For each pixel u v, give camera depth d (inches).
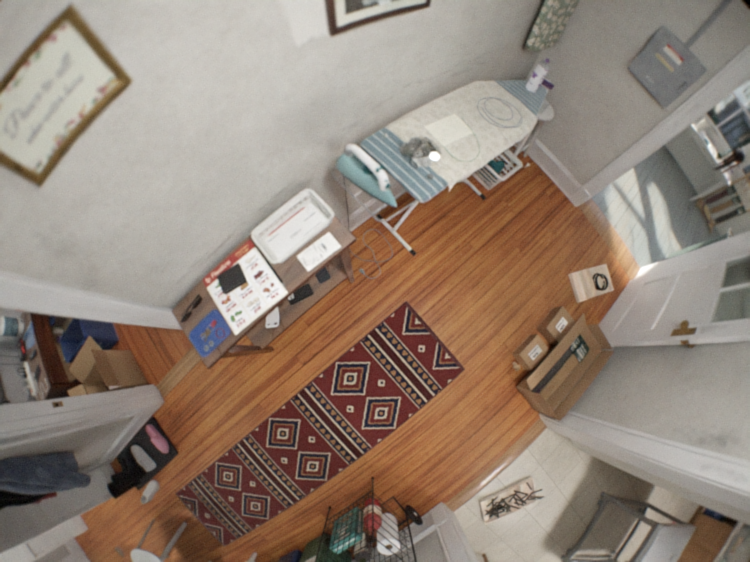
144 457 65.87
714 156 49.64
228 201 34.01
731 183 50.54
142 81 12.53
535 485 67.55
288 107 26.96
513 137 39.51
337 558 58.59
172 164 22.37
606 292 71.37
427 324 72.05
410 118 39.57
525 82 41.31
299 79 24.02
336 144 39.63
